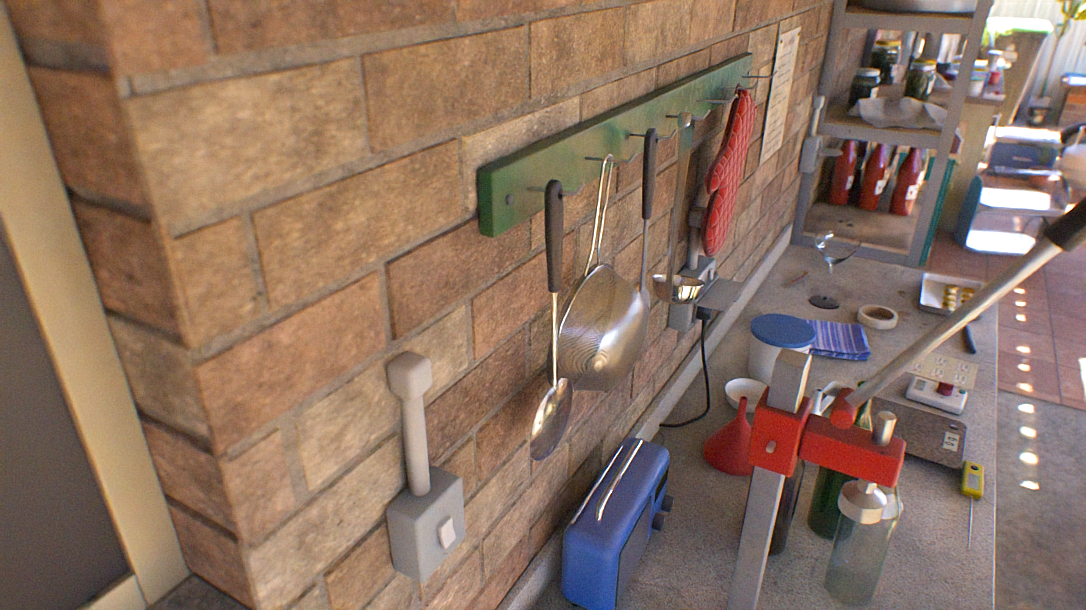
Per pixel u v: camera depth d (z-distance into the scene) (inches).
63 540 19.96
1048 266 171.65
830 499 49.60
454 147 25.15
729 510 48.58
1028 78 285.74
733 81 50.45
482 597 36.44
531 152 28.33
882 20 79.45
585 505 40.16
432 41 22.91
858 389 28.56
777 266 84.81
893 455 28.42
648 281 47.67
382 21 20.64
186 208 16.60
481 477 33.13
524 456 36.79
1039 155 220.42
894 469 28.44
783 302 76.43
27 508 18.86
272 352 20.04
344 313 22.25
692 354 61.50
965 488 49.81
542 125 30.13
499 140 27.51
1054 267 171.15
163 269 16.83
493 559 36.62
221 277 17.93
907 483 51.12
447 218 25.82
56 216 17.42
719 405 59.49
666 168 45.45
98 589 21.30
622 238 41.55
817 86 85.55
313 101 19.11
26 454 18.49
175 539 22.95
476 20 24.70
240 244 18.19
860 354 65.68
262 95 17.66
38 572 19.55
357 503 25.19
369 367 24.12
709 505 48.99
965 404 59.87
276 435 20.96
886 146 101.70
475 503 33.21
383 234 22.95
